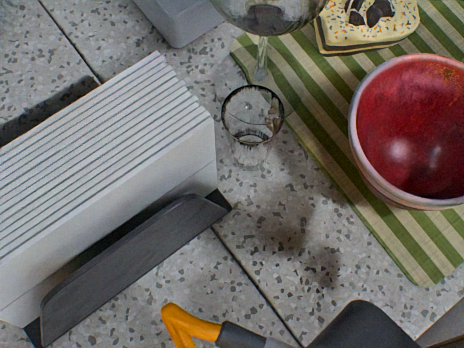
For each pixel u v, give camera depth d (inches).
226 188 19.13
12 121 19.59
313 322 17.80
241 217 18.82
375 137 18.77
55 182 13.79
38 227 13.41
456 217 19.04
